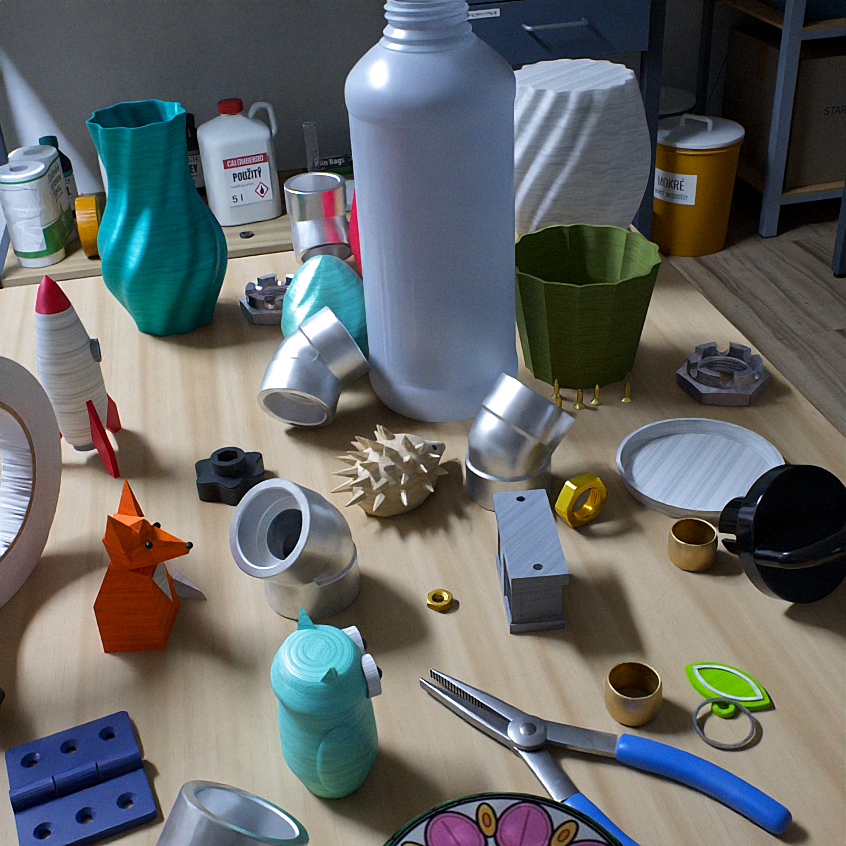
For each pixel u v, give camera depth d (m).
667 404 0.631
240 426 0.634
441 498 0.566
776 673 0.452
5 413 0.500
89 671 0.473
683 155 2.790
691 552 0.501
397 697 0.452
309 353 0.604
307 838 0.349
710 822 0.394
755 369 0.630
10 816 0.411
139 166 0.674
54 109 2.956
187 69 2.974
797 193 2.973
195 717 0.448
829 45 2.923
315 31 2.993
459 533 0.541
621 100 0.718
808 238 3.005
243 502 0.484
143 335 0.737
